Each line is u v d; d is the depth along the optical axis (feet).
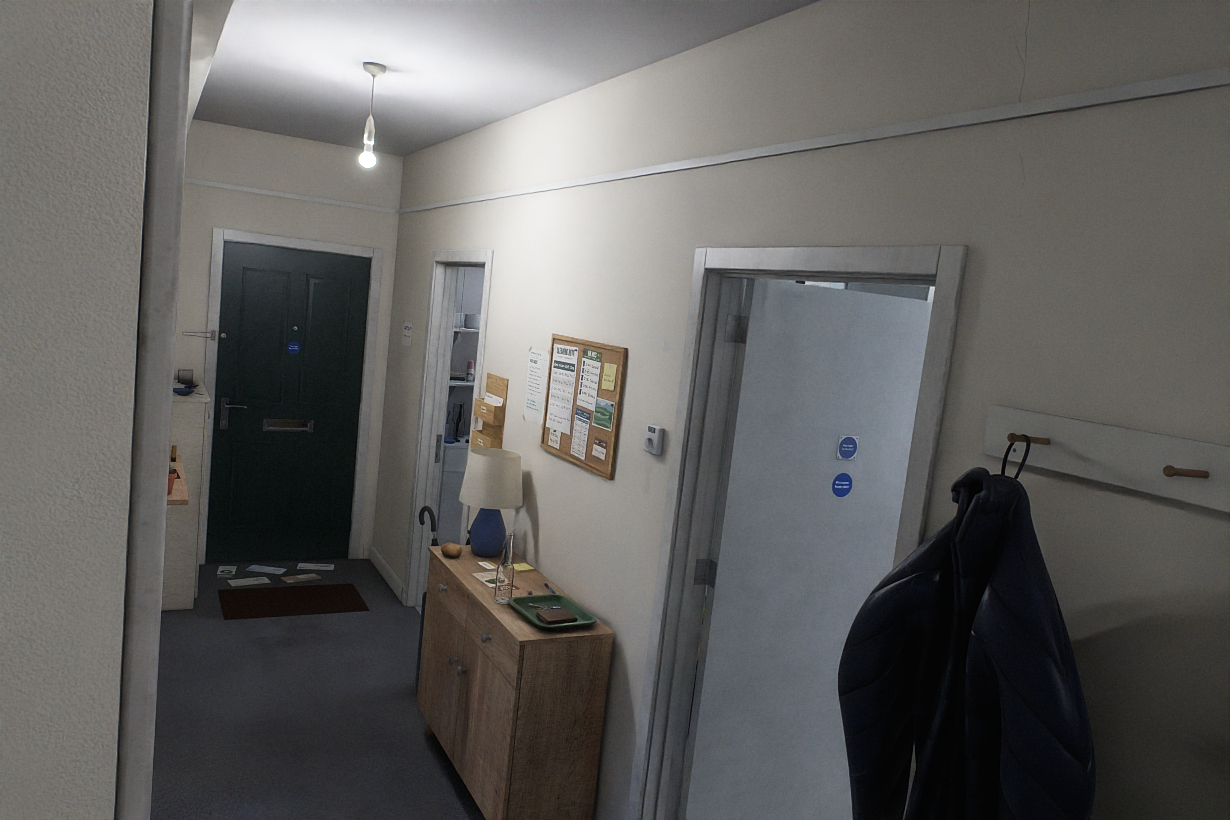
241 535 18.301
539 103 12.061
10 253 0.924
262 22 9.579
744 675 9.068
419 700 12.091
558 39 8.989
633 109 9.815
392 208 18.675
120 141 0.954
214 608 15.805
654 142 9.375
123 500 1.008
